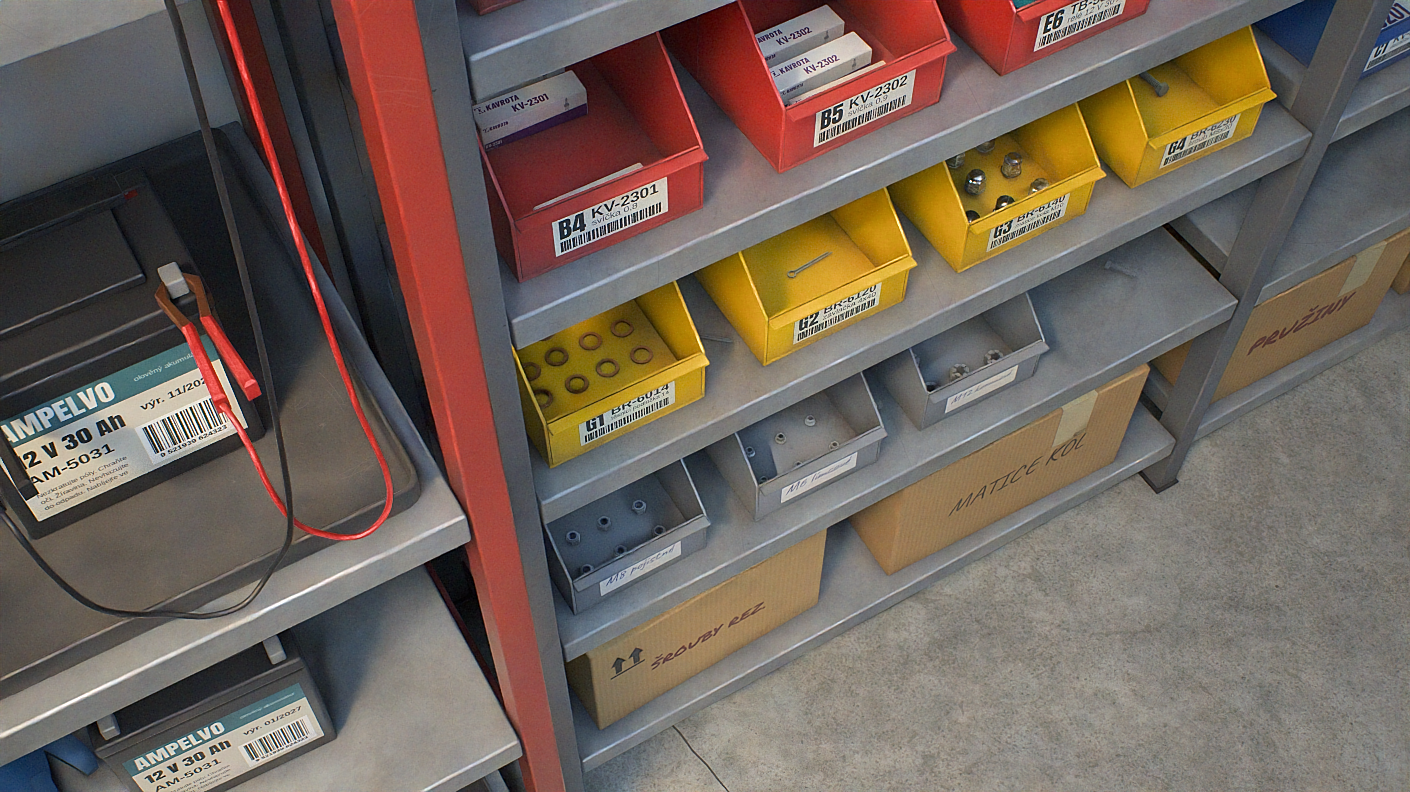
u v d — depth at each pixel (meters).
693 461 1.597
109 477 1.018
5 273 0.944
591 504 1.561
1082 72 1.218
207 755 1.261
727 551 1.534
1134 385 1.784
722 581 1.548
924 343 1.684
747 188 1.142
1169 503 2.038
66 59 1.164
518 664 1.238
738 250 1.146
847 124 1.151
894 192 1.449
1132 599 1.954
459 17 0.893
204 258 1.174
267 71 1.204
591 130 1.172
